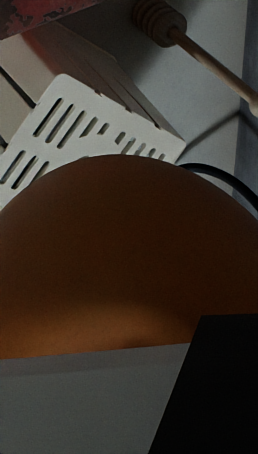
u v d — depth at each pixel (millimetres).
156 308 96
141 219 102
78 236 100
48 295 98
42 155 406
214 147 586
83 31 481
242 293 102
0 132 397
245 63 550
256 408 51
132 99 441
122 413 61
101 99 403
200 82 546
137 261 98
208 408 51
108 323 96
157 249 99
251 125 569
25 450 57
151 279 97
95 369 67
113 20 487
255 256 107
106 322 96
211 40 530
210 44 531
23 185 411
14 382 66
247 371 58
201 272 100
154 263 98
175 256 99
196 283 99
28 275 100
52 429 59
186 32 517
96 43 490
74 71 401
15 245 104
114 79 454
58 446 57
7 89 402
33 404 63
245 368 59
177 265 99
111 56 498
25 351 98
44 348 97
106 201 104
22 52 401
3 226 109
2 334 100
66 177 110
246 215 114
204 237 103
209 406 52
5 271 103
